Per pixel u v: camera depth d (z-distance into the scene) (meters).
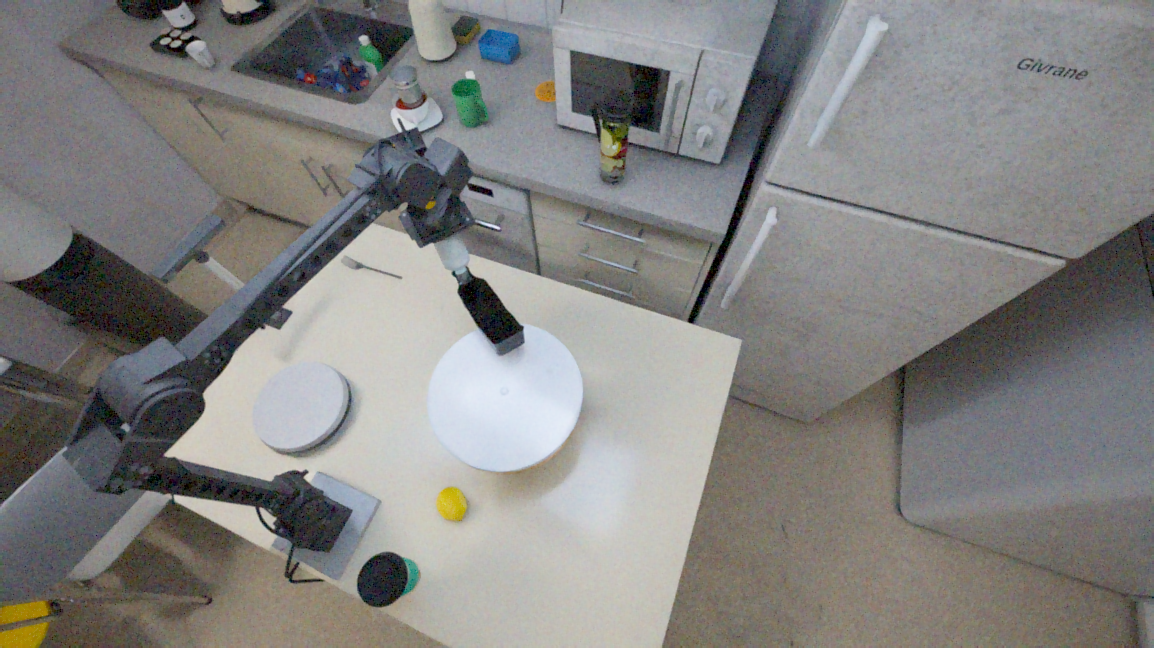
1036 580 1.500
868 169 0.798
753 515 1.634
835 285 1.064
